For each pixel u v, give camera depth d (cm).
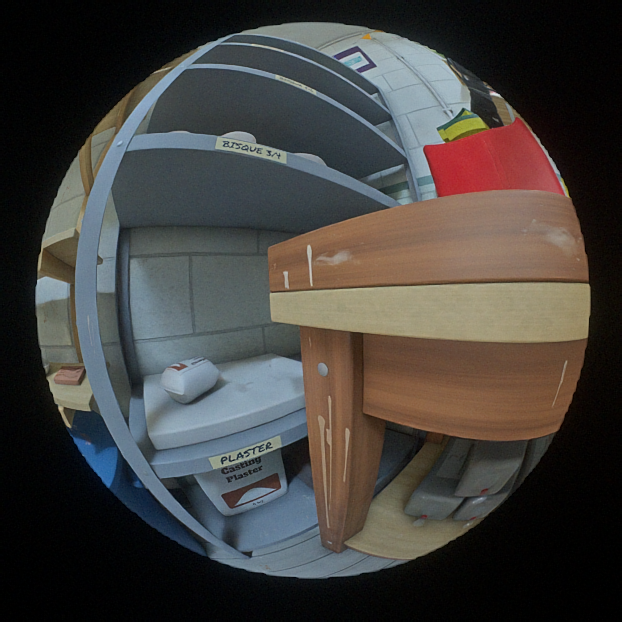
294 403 32.9
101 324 32.2
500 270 7.8
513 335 7.3
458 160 15.9
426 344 14.7
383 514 29.4
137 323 39.7
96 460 7.4
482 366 11.2
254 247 61.3
